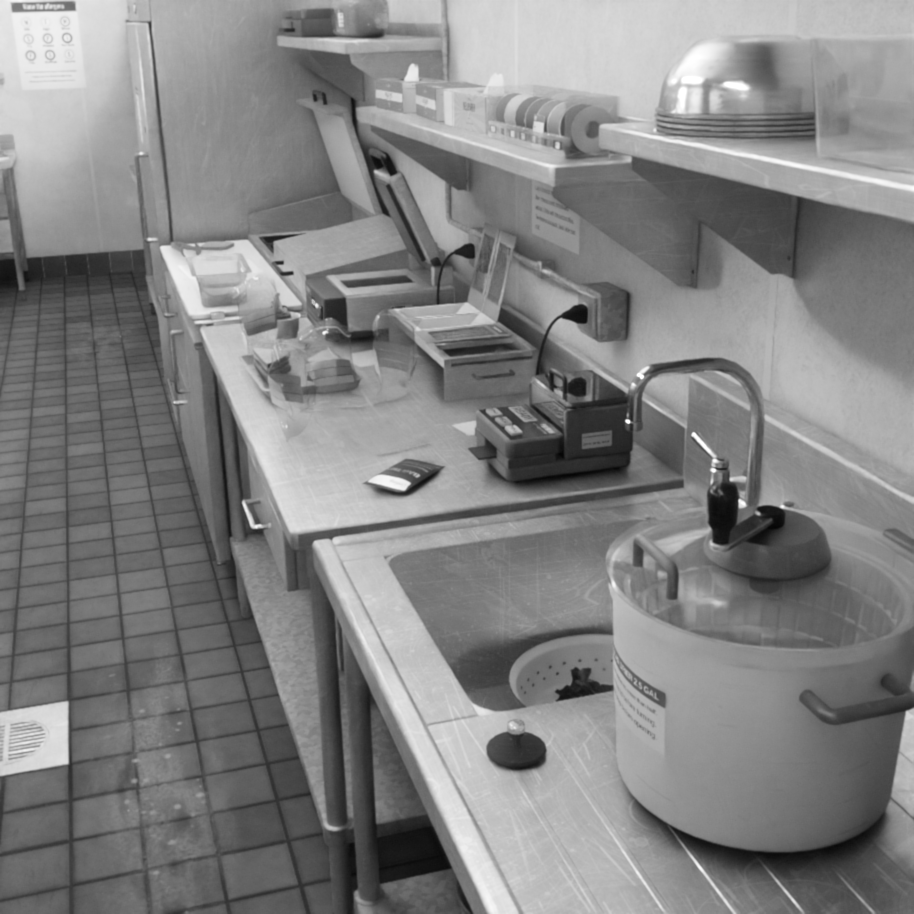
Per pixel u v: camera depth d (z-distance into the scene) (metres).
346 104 4.638
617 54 2.397
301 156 4.653
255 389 2.836
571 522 2.072
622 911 1.180
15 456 5.099
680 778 1.243
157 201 4.554
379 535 2.022
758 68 1.522
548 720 1.499
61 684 3.344
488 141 2.377
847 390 1.789
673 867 1.238
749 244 1.863
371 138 4.484
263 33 4.467
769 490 1.899
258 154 4.604
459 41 3.346
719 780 1.216
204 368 3.516
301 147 4.642
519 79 2.935
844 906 1.179
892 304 1.663
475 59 3.233
